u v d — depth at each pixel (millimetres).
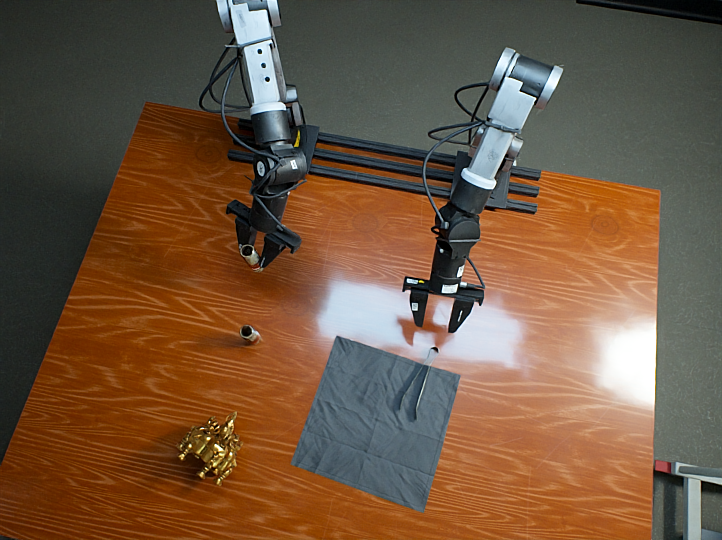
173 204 1181
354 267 1130
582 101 2245
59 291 1991
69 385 1055
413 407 1036
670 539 1710
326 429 1023
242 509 980
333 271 1128
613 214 1166
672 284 1984
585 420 1027
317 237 1153
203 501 985
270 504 982
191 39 2363
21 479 1000
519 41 2348
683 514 1634
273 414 1034
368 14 2402
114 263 1137
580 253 1137
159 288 1118
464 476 996
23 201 2112
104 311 1103
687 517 1612
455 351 1071
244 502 984
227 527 971
